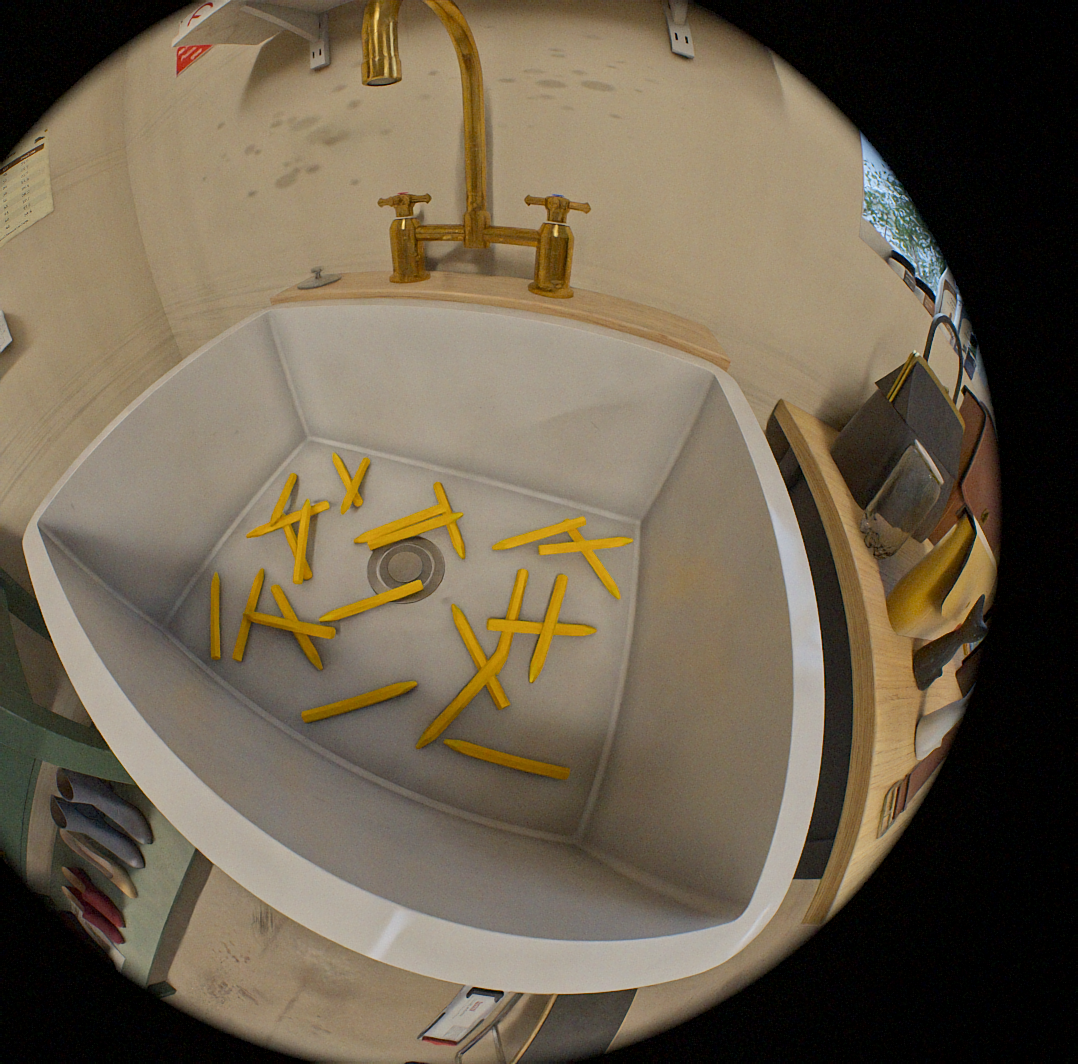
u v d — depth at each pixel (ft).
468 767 0.857
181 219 1.366
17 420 1.055
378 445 1.696
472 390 1.272
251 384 1.360
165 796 0.230
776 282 0.725
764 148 0.324
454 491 1.552
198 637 1.115
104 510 0.814
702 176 0.598
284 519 1.394
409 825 0.510
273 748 0.626
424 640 1.131
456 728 0.938
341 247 1.399
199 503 1.254
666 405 0.986
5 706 0.335
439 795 0.802
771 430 1.174
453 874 0.312
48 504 0.584
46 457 1.411
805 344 0.806
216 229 1.418
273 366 1.450
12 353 0.826
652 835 0.403
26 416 1.134
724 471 0.703
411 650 1.109
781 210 0.488
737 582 0.539
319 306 1.212
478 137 0.713
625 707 0.881
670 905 0.186
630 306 1.069
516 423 1.305
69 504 0.668
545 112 0.657
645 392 0.992
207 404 1.167
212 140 0.886
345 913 0.175
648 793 0.516
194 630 1.133
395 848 0.357
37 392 1.181
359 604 1.178
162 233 1.468
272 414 1.546
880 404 0.459
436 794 0.804
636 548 1.311
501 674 1.044
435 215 1.162
